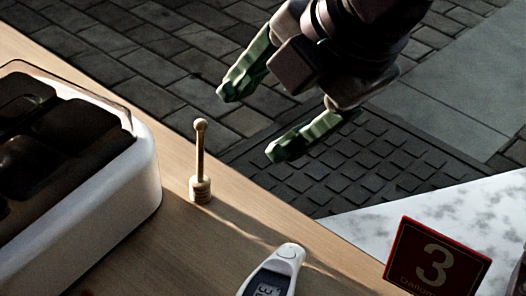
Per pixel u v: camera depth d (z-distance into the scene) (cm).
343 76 47.2
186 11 233.8
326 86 48.7
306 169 180.8
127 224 65.4
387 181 178.9
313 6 46.7
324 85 48.8
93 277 63.2
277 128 191.5
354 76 46.9
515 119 199.8
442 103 203.4
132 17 230.0
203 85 204.3
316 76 46.2
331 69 47.0
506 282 86.9
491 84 211.9
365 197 173.9
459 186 99.5
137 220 66.7
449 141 191.0
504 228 93.8
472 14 242.9
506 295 83.7
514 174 101.9
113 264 64.5
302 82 47.0
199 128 63.5
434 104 202.8
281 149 56.8
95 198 59.3
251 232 68.3
